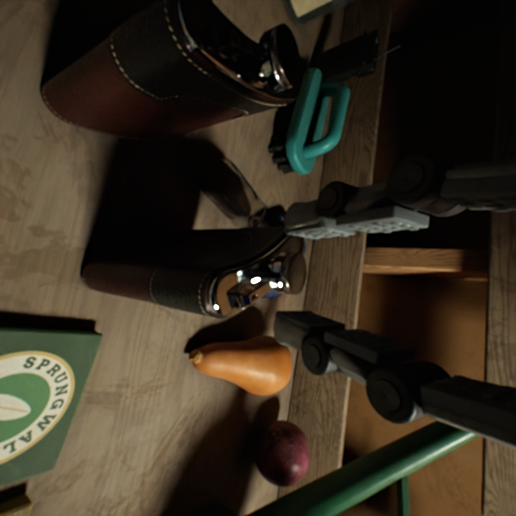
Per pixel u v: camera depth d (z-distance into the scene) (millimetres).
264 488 392
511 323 330
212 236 195
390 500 444
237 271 122
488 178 51
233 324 307
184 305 120
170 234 226
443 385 57
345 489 228
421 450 219
